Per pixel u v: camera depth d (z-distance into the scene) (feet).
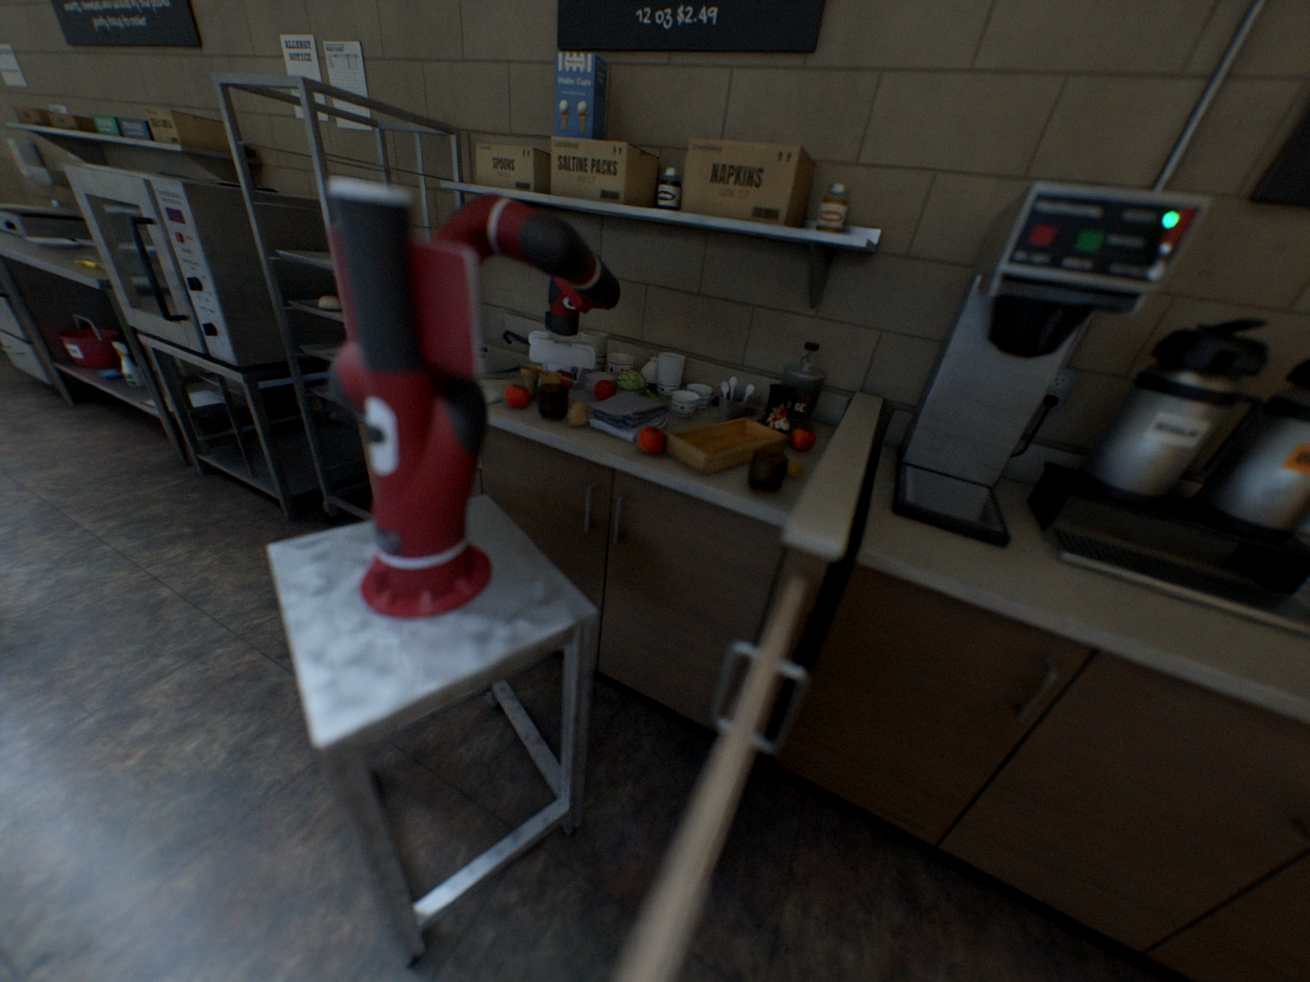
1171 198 2.291
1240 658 2.525
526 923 3.286
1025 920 3.718
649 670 4.487
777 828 4.062
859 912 3.612
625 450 3.663
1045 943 3.603
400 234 1.821
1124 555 3.245
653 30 4.335
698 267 5.050
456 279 1.852
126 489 6.934
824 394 4.934
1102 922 3.385
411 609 2.452
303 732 4.218
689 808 4.106
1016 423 3.688
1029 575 2.978
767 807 4.206
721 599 3.753
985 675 3.038
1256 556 3.397
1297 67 2.964
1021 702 3.004
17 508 6.255
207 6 6.570
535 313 6.194
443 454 2.264
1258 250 3.323
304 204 5.701
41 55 8.724
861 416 4.007
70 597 5.136
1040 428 4.287
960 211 3.938
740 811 4.144
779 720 5.016
